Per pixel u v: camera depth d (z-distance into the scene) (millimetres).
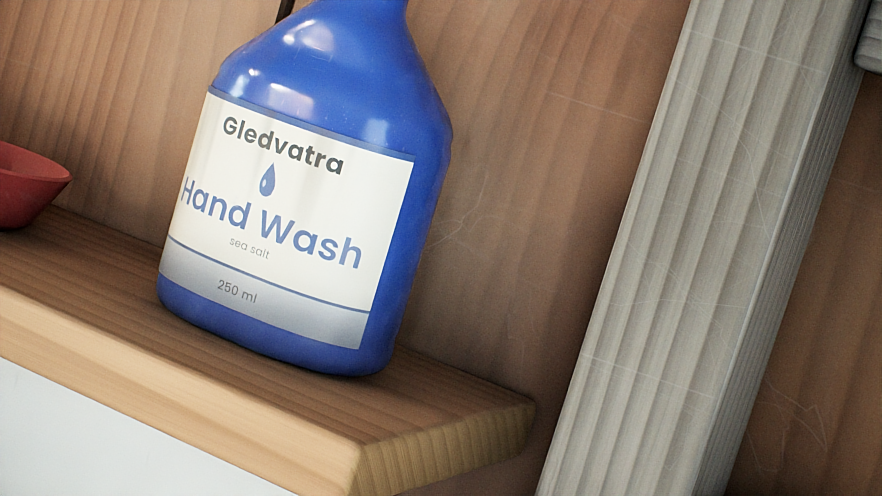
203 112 502
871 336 495
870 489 495
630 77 527
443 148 489
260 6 586
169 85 603
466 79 552
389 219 478
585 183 534
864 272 496
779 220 451
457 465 492
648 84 525
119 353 459
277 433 438
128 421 603
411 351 554
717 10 457
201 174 496
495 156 547
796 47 448
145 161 607
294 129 479
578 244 535
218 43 594
